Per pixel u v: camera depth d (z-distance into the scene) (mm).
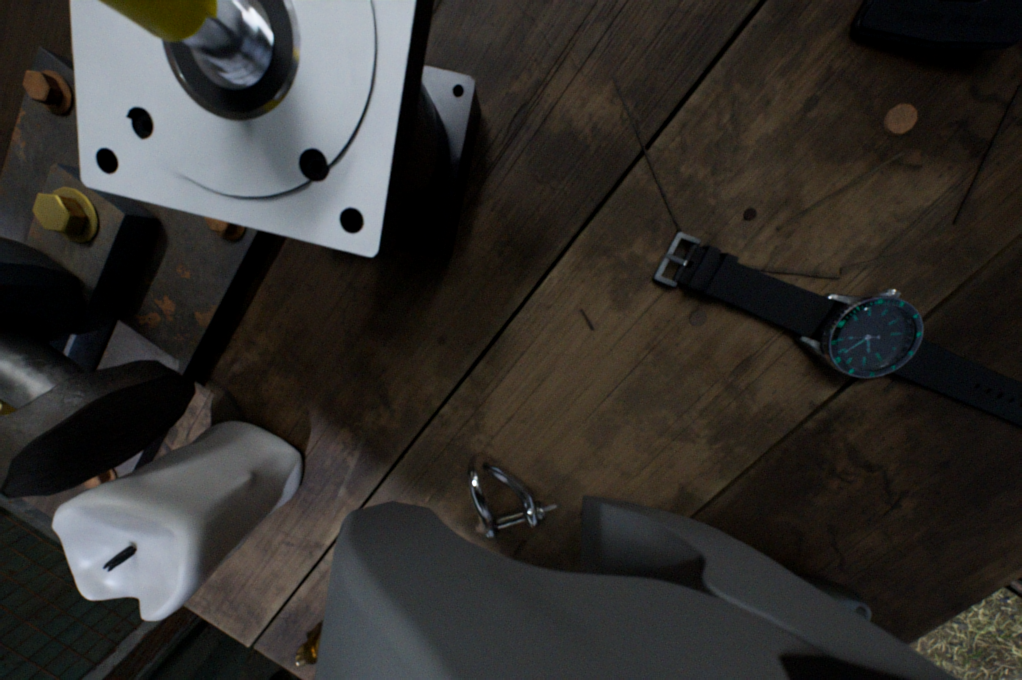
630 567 95
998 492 171
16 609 950
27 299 143
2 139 178
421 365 185
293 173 75
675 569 78
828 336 151
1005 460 167
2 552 1025
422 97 101
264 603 237
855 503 179
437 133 119
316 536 219
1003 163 140
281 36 69
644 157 152
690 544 73
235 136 75
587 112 150
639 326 169
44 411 118
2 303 137
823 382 167
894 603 191
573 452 188
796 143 145
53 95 154
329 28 68
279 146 74
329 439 201
